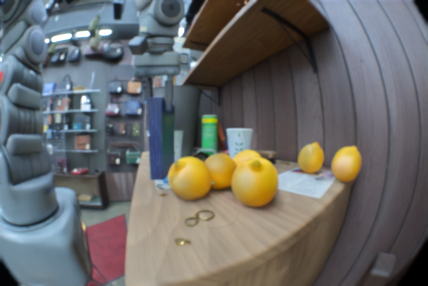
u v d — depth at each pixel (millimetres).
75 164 1565
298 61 394
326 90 318
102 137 1770
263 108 567
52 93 1220
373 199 173
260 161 160
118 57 1760
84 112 1522
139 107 1892
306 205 151
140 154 1992
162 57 260
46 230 96
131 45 182
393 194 121
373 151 195
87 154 1661
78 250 130
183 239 108
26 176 108
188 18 1407
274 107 514
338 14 215
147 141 2044
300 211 141
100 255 691
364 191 203
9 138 77
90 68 1670
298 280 158
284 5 236
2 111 62
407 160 99
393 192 122
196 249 98
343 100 272
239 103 719
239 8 541
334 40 259
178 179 181
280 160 486
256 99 605
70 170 1495
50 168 188
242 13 292
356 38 194
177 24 241
